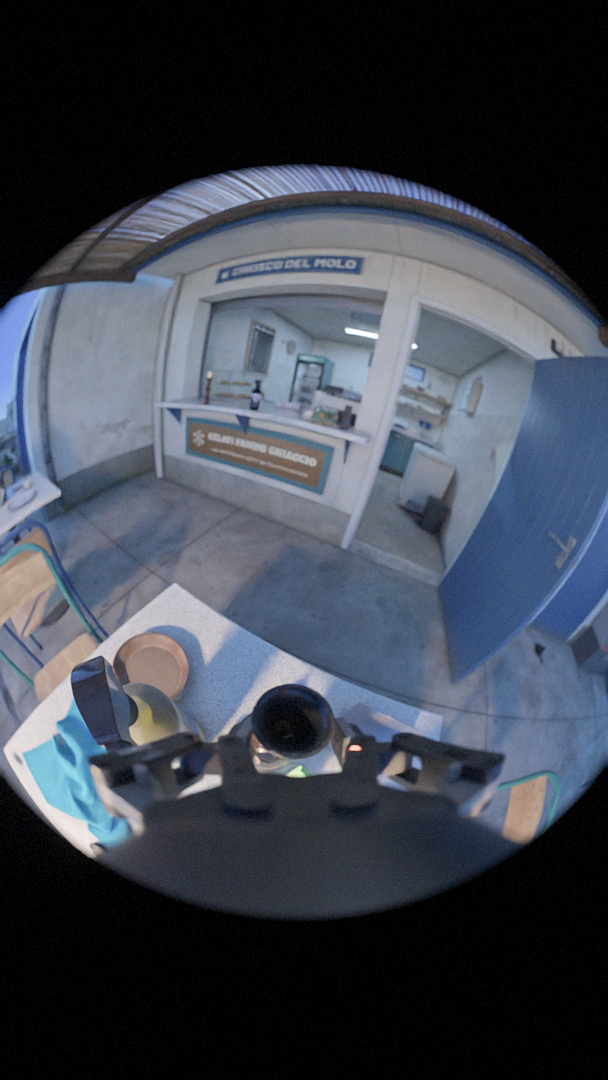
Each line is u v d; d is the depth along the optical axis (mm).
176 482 2433
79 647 494
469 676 1125
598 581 933
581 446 434
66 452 1415
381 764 69
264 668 384
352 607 1504
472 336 1398
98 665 107
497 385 1524
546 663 1150
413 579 1850
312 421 1392
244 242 646
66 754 116
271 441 1754
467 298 633
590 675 855
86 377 1209
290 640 1232
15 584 298
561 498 608
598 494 357
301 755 89
